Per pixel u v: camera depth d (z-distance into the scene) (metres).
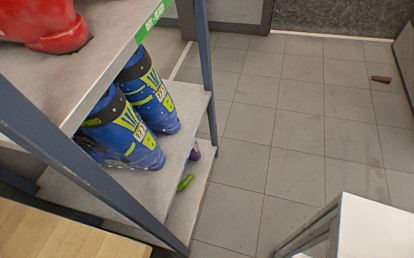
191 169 1.141
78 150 0.270
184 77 1.747
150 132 0.609
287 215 1.098
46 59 0.316
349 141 1.307
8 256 0.327
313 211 1.099
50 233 0.341
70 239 0.334
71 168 0.264
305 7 2.206
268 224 1.081
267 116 1.461
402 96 1.469
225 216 1.118
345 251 0.353
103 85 0.293
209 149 1.201
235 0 1.811
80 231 0.340
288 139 1.348
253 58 1.815
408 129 1.323
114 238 0.330
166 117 0.683
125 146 0.544
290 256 0.828
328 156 1.263
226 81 1.683
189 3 1.747
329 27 1.980
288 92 1.569
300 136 1.353
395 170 1.186
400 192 1.119
